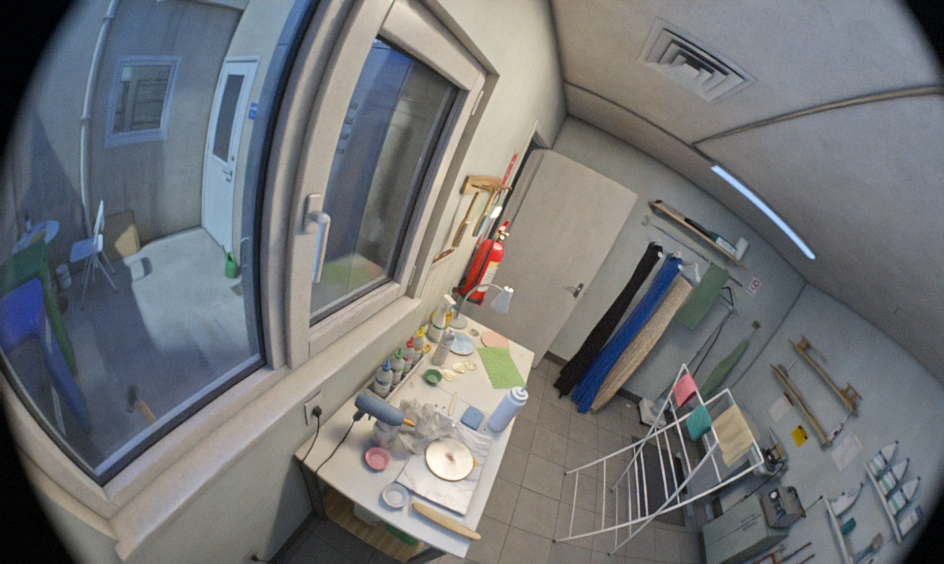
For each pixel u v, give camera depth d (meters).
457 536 0.629
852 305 1.120
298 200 0.389
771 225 1.555
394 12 0.314
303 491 0.793
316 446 0.698
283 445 0.574
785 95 0.410
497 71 0.714
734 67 0.484
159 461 0.202
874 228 0.396
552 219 2.447
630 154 2.292
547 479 1.796
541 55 0.940
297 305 0.500
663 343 2.747
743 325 2.380
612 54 0.887
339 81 0.326
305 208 0.411
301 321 0.532
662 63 0.729
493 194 1.229
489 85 0.769
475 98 0.748
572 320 2.981
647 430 2.656
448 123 0.750
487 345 1.526
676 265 2.027
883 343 0.694
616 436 2.439
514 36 0.660
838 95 0.220
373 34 0.316
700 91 0.751
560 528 1.437
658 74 0.842
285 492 0.648
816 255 1.182
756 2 0.213
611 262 2.670
